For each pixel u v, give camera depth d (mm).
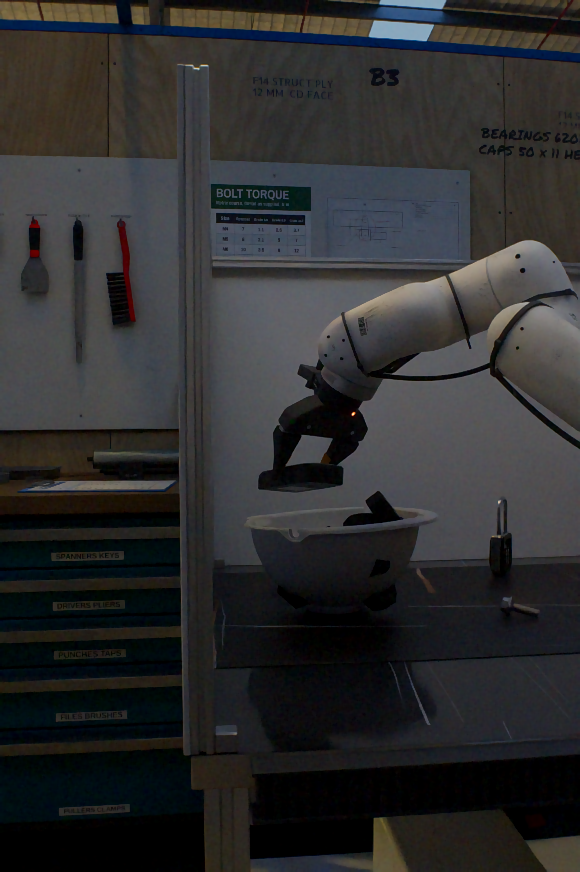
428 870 1066
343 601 1062
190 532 636
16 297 2170
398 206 2305
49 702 1620
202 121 625
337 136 2294
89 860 1805
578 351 722
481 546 1494
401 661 886
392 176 2301
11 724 1610
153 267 2217
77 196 2182
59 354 2191
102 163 2188
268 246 2258
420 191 2313
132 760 1647
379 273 1457
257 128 2262
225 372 1436
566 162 2392
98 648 1629
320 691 792
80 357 2171
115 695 1637
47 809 1626
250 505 1449
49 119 2182
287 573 1049
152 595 1641
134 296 2213
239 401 1440
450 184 2325
